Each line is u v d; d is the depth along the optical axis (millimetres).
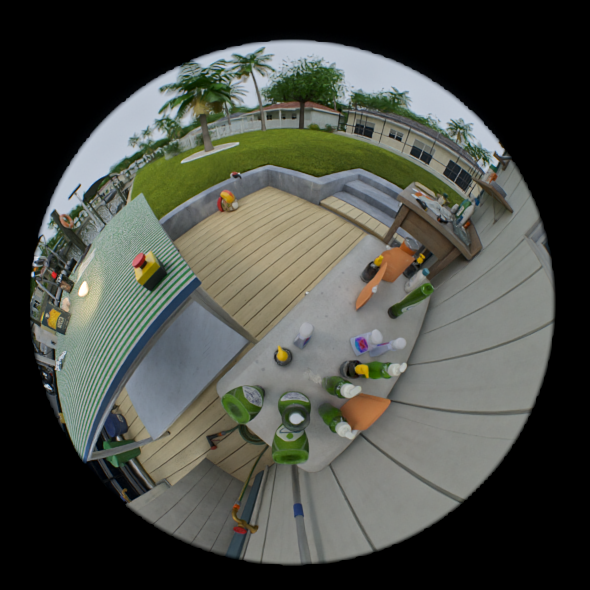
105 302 261
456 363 295
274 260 1426
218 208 1733
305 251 1481
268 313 1205
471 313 334
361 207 1783
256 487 472
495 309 203
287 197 1963
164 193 2104
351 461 352
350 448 430
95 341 204
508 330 124
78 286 295
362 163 2277
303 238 1562
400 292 644
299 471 482
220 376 987
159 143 26239
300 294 1279
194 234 1634
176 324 908
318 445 384
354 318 587
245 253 1465
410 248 565
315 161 2077
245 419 246
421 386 395
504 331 139
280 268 1387
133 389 655
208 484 414
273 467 662
